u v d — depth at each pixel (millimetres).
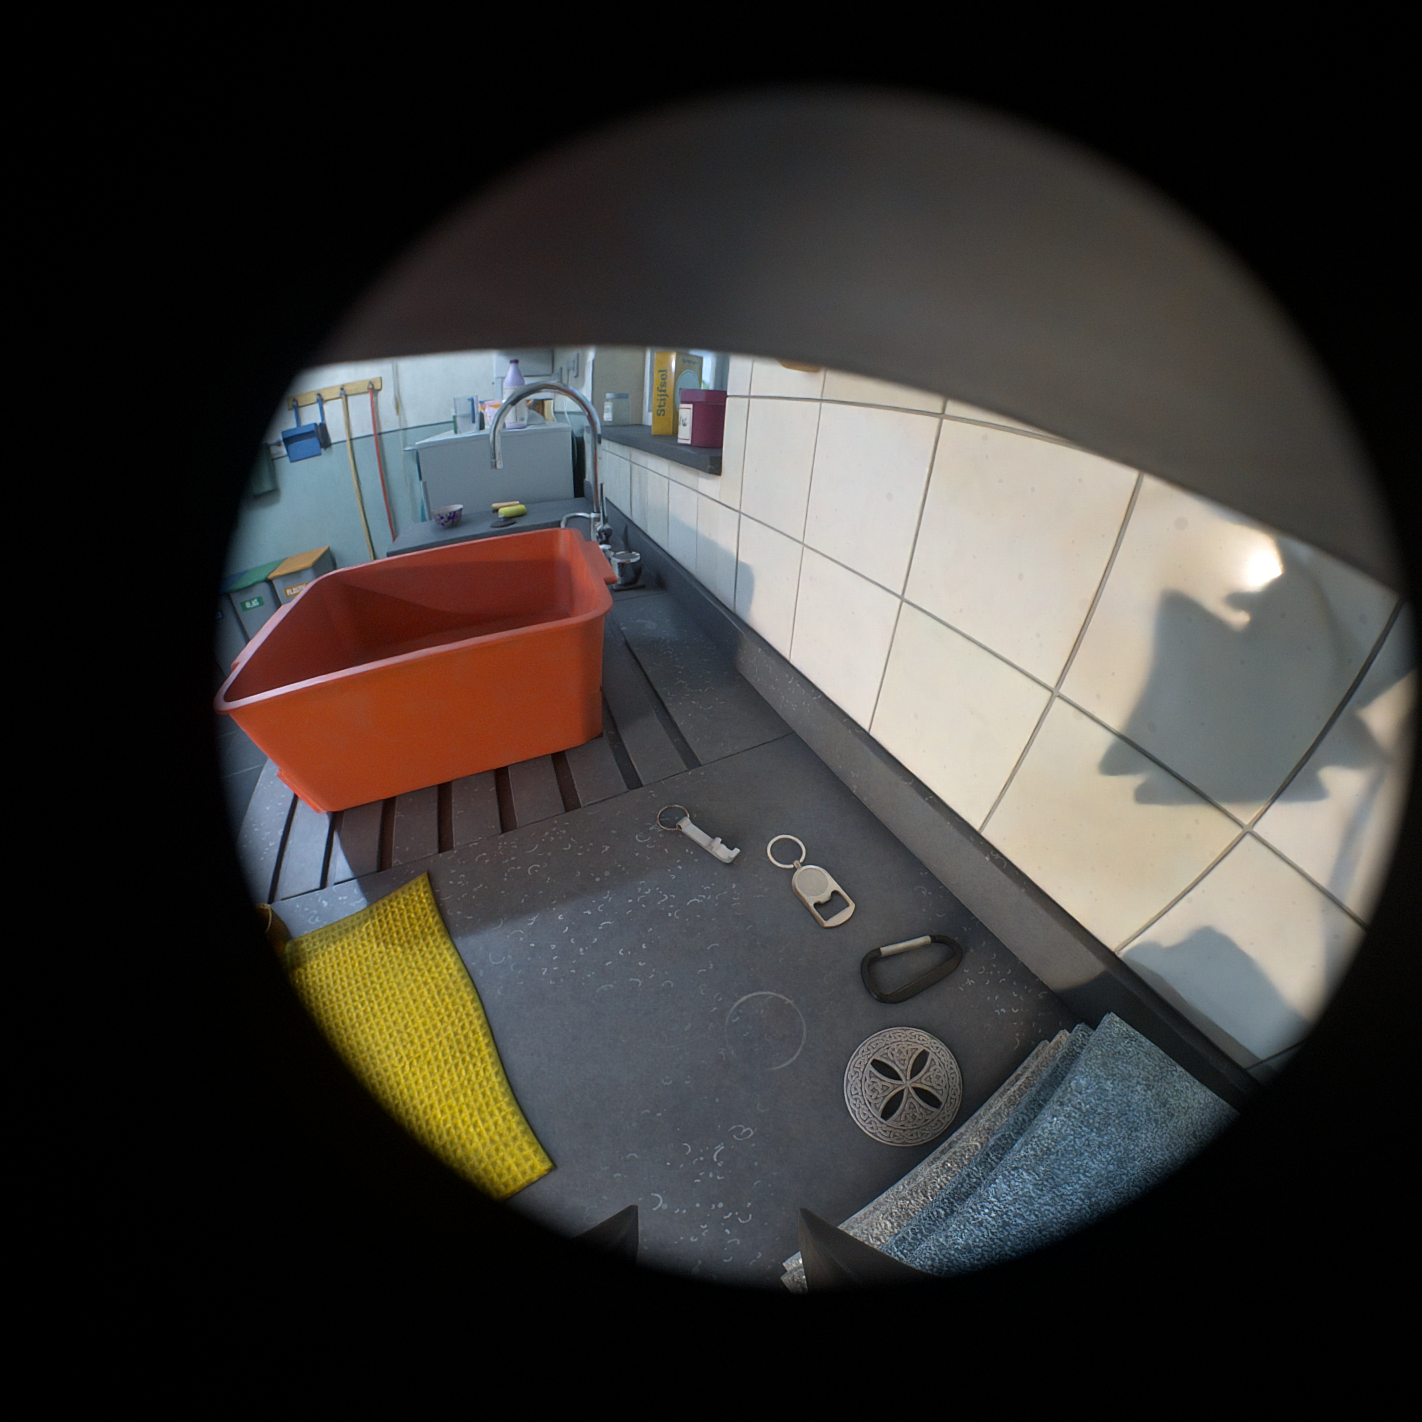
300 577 1484
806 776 421
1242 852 153
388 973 184
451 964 207
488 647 285
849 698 399
